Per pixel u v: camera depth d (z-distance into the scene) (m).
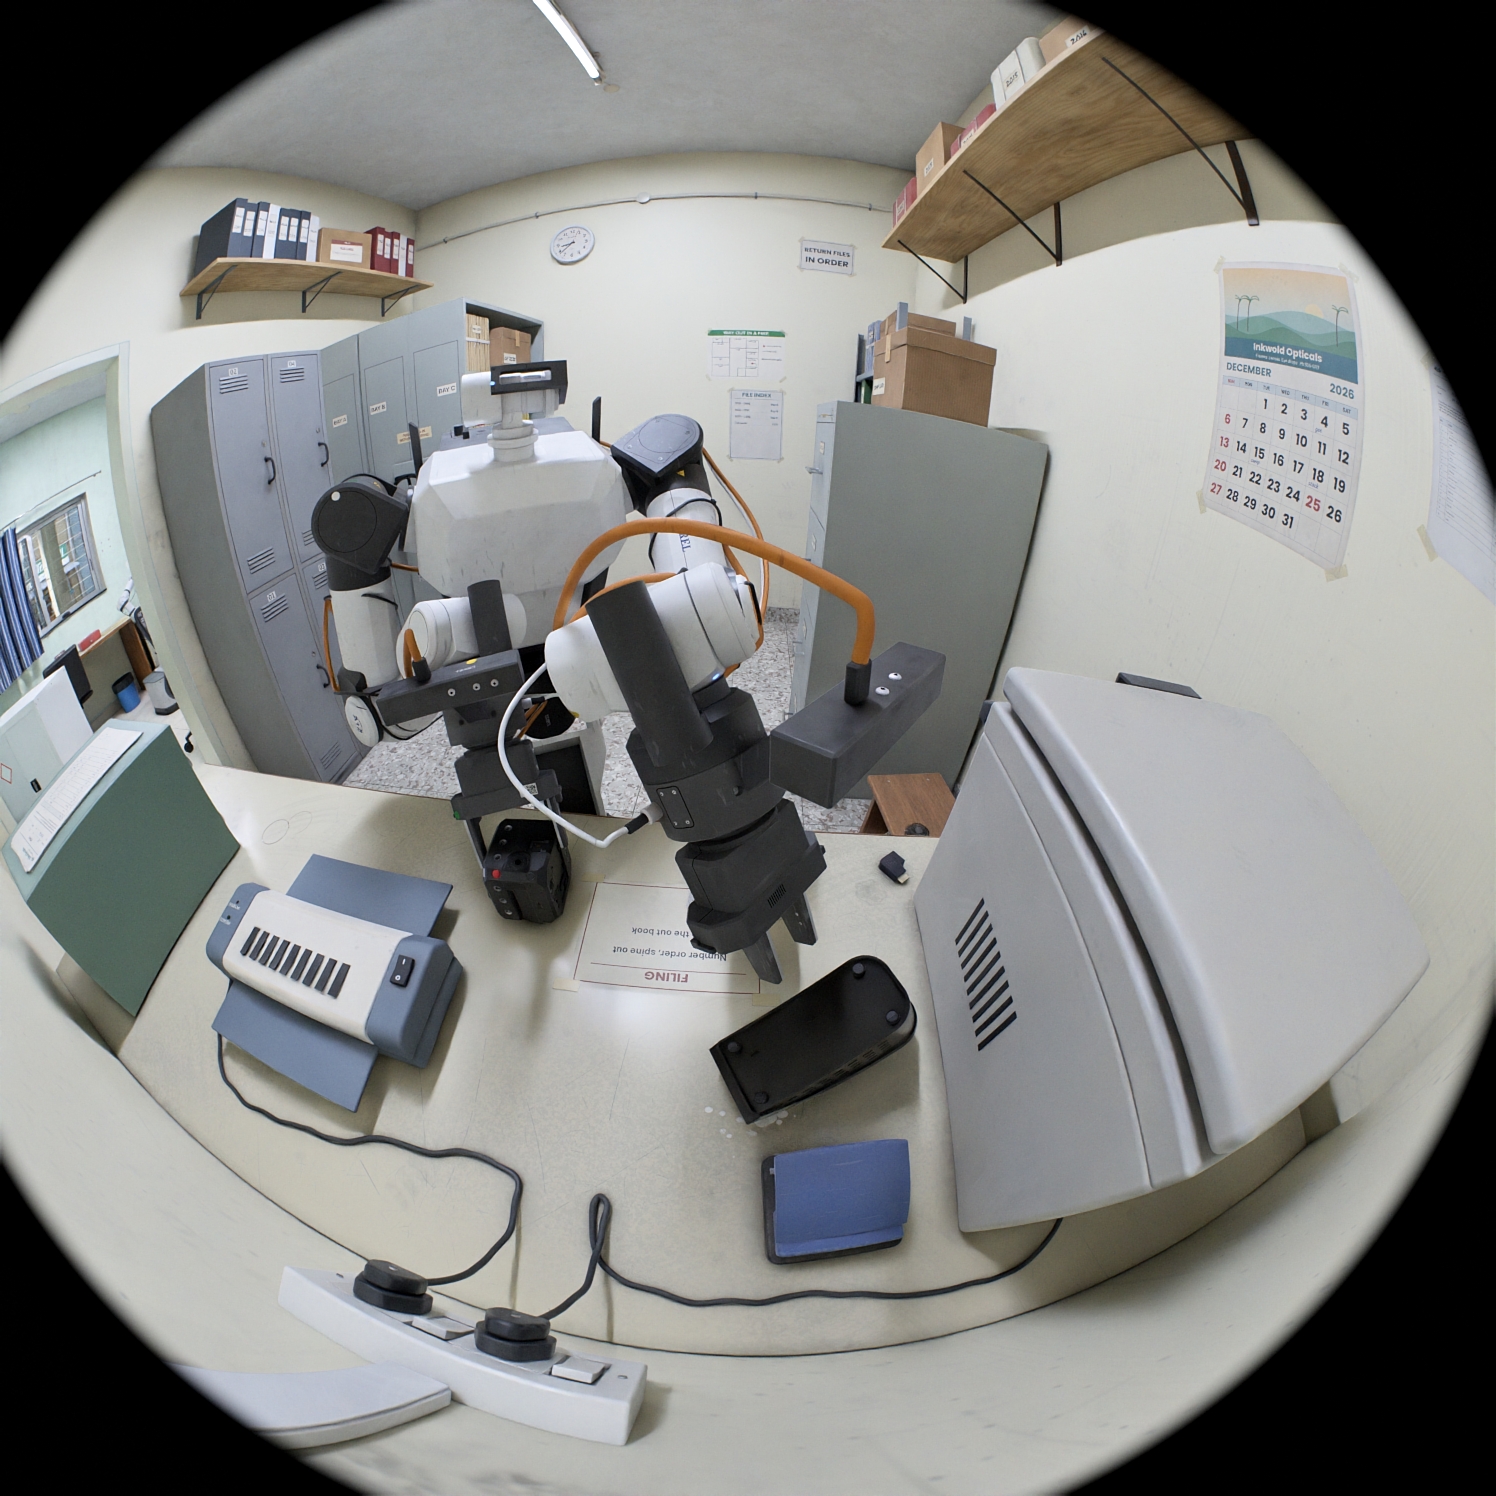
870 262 1.761
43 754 0.967
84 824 0.270
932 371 1.014
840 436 1.121
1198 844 0.209
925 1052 0.426
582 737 0.804
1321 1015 0.098
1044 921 0.294
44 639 1.346
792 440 2.483
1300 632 0.376
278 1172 0.247
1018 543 1.224
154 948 0.368
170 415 0.710
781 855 0.340
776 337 2.117
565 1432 0.056
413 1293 0.122
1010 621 1.403
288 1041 0.343
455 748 2.051
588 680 0.293
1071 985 0.247
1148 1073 0.156
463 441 0.567
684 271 1.895
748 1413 0.096
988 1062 0.323
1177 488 0.611
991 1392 0.070
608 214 1.648
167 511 0.931
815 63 0.511
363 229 1.191
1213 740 0.302
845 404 1.067
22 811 0.863
